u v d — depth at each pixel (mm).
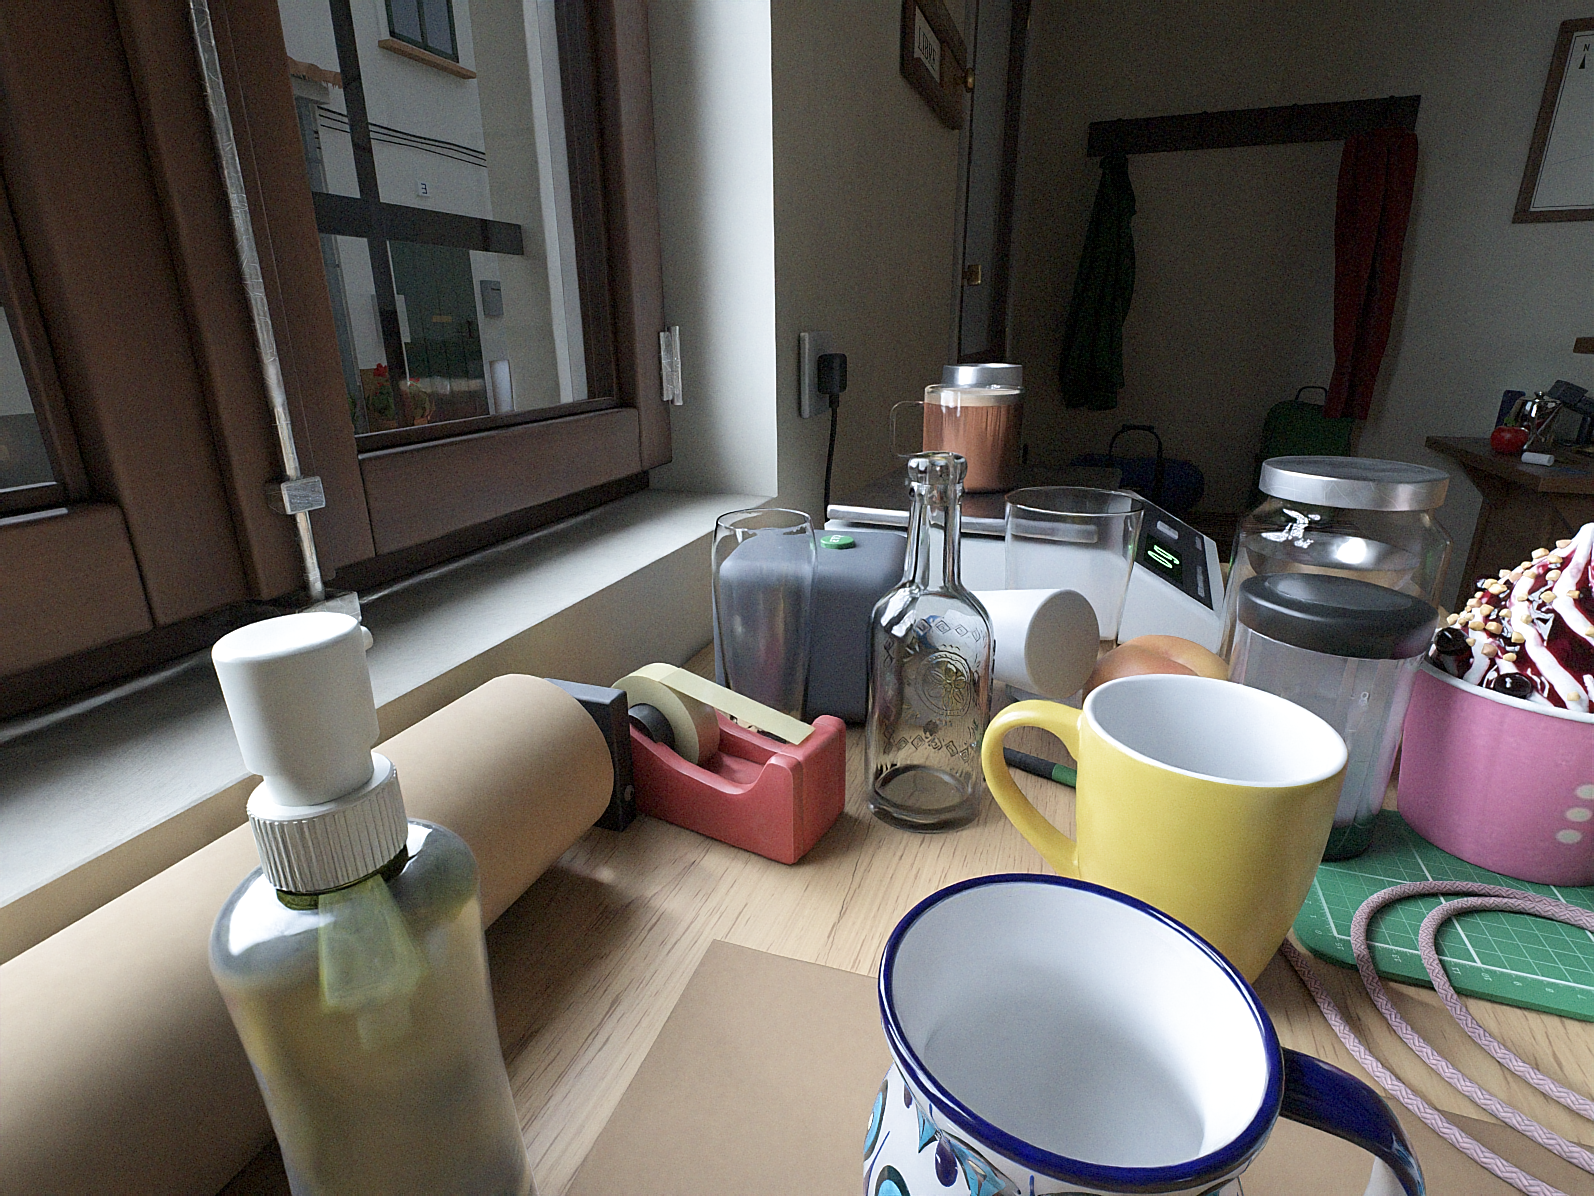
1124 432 2876
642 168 679
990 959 225
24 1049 185
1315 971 327
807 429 860
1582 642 347
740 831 400
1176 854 278
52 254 310
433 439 518
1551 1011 306
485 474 540
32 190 303
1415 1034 292
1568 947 334
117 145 324
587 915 361
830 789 412
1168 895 285
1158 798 277
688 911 363
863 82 929
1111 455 2869
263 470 382
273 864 165
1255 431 2737
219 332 357
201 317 350
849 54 872
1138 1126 233
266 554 388
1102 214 2581
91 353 323
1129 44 2540
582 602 498
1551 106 2237
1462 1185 245
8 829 274
